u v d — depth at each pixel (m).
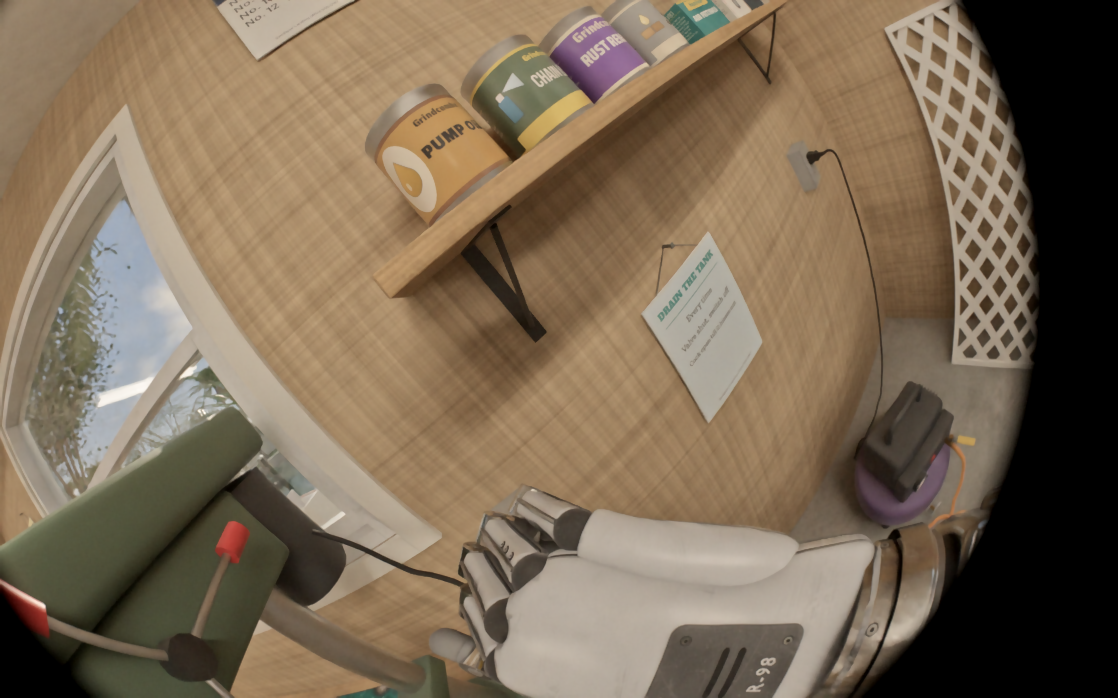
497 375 0.431
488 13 0.445
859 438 0.574
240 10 0.365
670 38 0.328
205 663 0.060
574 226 0.454
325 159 0.401
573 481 0.446
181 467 0.189
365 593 0.386
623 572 0.069
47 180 0.282
